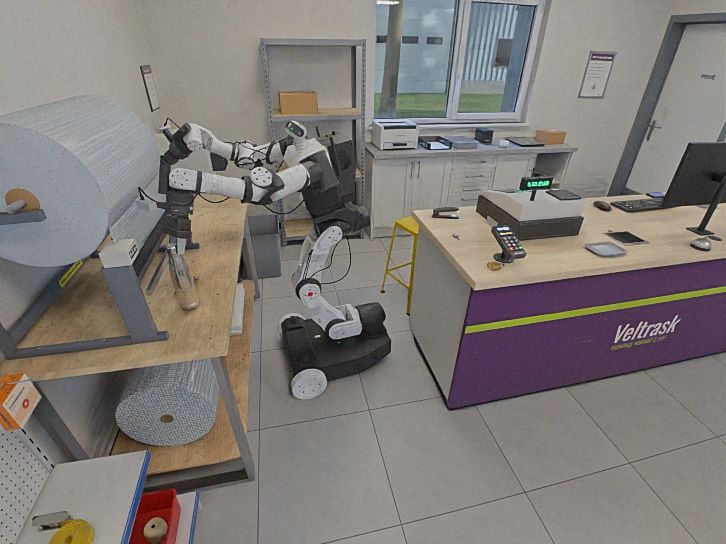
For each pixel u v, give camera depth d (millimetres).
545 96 3887
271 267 3090
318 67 3275
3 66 1247
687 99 3780
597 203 2152
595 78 3893
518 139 3807
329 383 2163
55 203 968
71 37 1716
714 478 1666
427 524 1512
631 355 2058
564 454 1784
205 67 3081
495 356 1771
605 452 1791
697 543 1434
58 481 1177
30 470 1119
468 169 3580
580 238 1797
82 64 1803
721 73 3435
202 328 1274
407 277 3182
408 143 3410
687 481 1657
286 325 2296
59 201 967
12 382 905
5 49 1261
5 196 925
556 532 1483
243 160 1759
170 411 1514
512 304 1602
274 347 2418
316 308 1998
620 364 2082
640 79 4018
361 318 2182
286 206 3906
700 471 1698
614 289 1708
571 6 3455
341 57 3273
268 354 2361
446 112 3861
